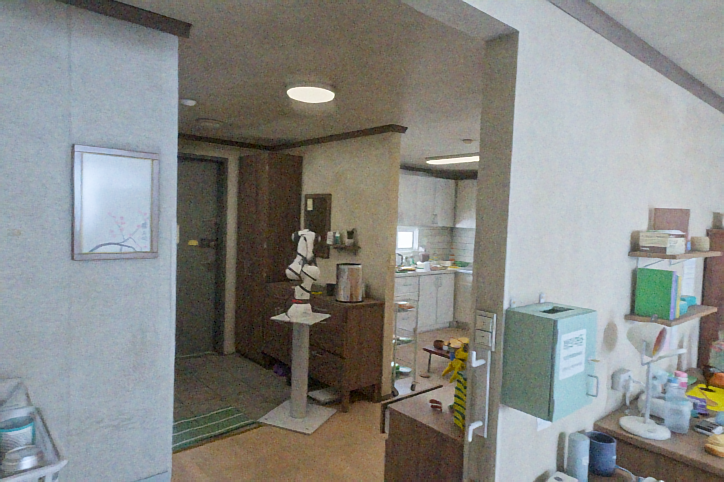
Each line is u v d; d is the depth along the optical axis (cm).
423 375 454.2
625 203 199.0
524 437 156.2
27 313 162.5
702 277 280.0
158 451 194.5
